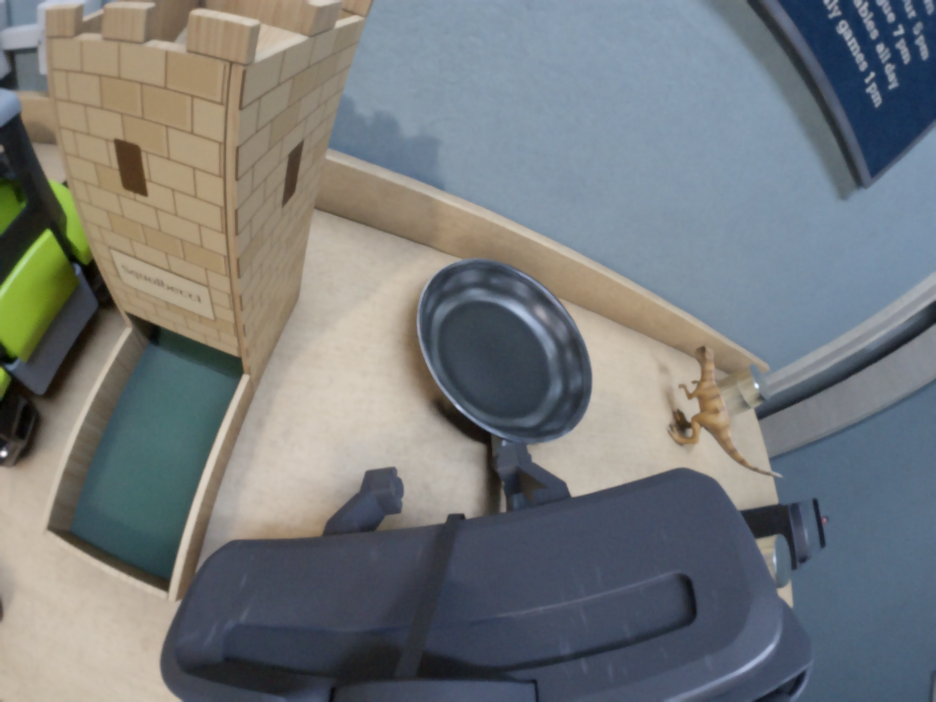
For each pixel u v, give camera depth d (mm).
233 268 129
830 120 229
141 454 177
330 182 328
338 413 271
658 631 67
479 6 209
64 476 123
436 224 380
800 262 417
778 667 50
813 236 371
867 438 1228
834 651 896
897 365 932
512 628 78
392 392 302
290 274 230
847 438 1343
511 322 407
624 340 518
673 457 447
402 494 165
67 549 104
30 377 113
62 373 166
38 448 135
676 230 398
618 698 54
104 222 107
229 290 142
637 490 107
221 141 83
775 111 245
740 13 175
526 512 112
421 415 305
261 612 88
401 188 339
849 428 1320
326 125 158
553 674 63
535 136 311
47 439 142
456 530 108
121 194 96
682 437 461
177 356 218
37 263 99
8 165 105
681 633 63
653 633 67
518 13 213
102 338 195
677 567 79
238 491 208
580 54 239
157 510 168
